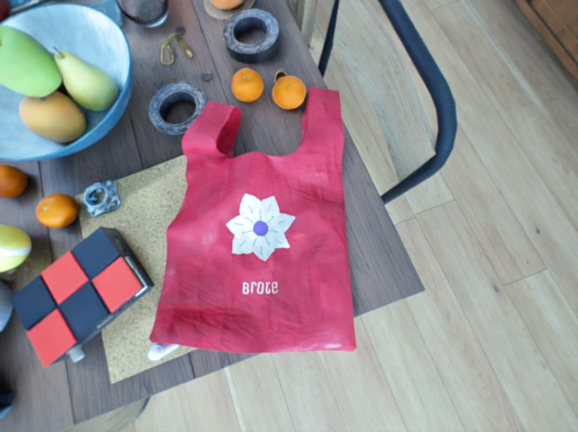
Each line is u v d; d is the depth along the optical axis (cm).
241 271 35.5
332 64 131.0
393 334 100.3
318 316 32.5
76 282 33.7
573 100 119.0
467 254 105.8
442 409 93.7
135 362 34.2
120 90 42.4
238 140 41.6
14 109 41.0
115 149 42.4
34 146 38.9
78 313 32.9
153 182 40.2
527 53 126.2
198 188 38.6
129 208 39.4
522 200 109.6
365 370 98.0
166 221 38.6
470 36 130.3
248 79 39.8
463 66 126.5
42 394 34.3
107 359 34.5
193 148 38.0
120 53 40.6
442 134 32.1
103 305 32.9
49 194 41.2
